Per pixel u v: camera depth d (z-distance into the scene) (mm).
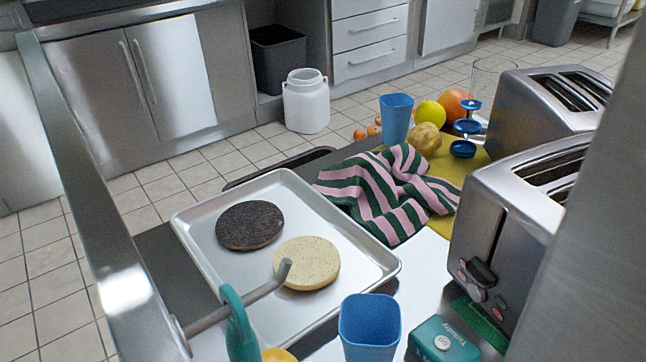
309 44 3014
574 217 75
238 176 2409
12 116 1942
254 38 3001
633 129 61
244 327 191
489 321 524
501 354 489
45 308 1698
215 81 2496
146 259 642
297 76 2785
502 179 461
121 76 2141
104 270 169
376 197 716
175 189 2333
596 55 3706
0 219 2184
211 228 692
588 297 78
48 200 2302
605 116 64
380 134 923
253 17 3162
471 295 507
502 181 458
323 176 786
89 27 1987
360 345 399
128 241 182
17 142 2004
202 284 597
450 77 3443
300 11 2947
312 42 2972
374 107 3054
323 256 602
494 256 461
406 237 650
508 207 430
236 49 2478
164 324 146
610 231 70
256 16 3172
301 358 497
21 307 1708
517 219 419
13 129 1969
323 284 570
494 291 476
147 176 2451
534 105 619
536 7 4006
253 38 2996
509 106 689
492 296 482
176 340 141
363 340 490
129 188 2361
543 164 501
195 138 2632
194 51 2302
